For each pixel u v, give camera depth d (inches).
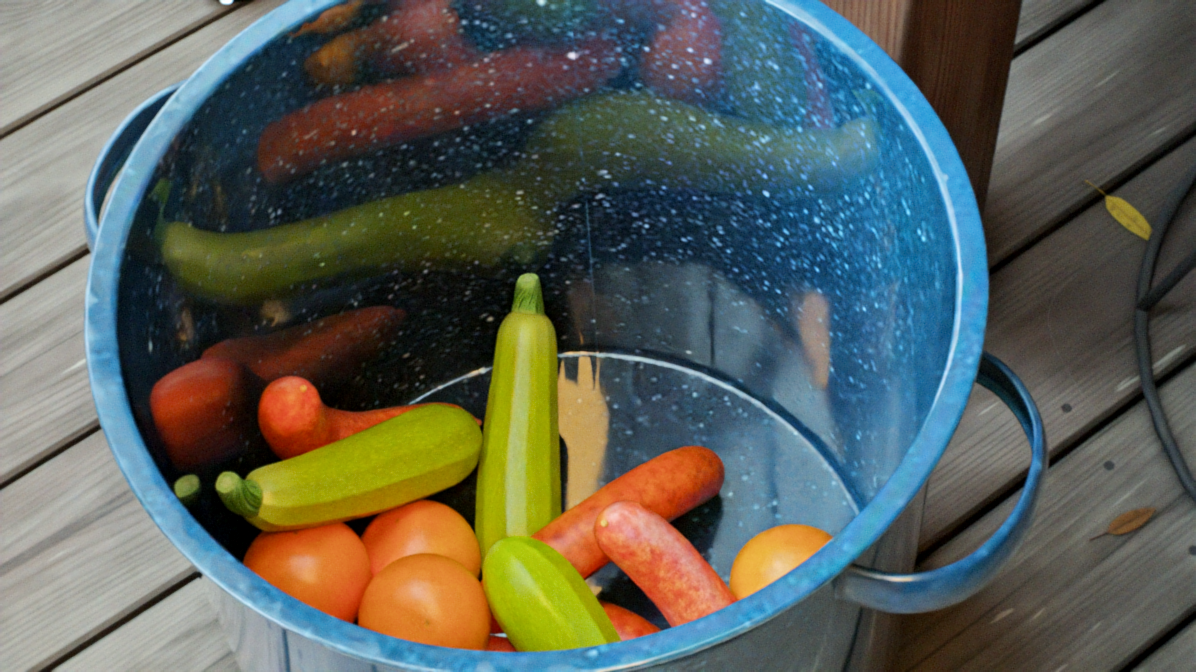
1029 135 51.81
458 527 43.50
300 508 40.89
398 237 43.28
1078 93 52.52
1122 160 51.25
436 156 41.80
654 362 48.32
